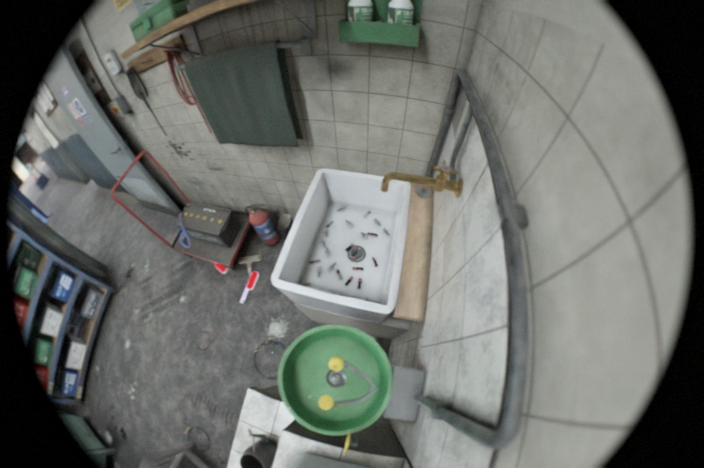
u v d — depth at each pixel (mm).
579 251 146
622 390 55
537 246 220
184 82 800
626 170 89
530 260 230
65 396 728
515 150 295
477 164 444
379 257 1053
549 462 79
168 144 1240
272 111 798
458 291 441
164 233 1901
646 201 70
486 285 321
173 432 951
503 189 273
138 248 1812
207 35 593
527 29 205
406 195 949
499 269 289
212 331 1418
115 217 2081
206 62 613
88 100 696
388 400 461
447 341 427
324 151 1076
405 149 952
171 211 1906
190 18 325
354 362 576
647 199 69
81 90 614
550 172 204
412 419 430
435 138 859
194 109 952
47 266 740
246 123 865
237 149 1182
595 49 91
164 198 1675
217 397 1160
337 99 815
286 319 1483
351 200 1169
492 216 344
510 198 263
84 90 621
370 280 995
